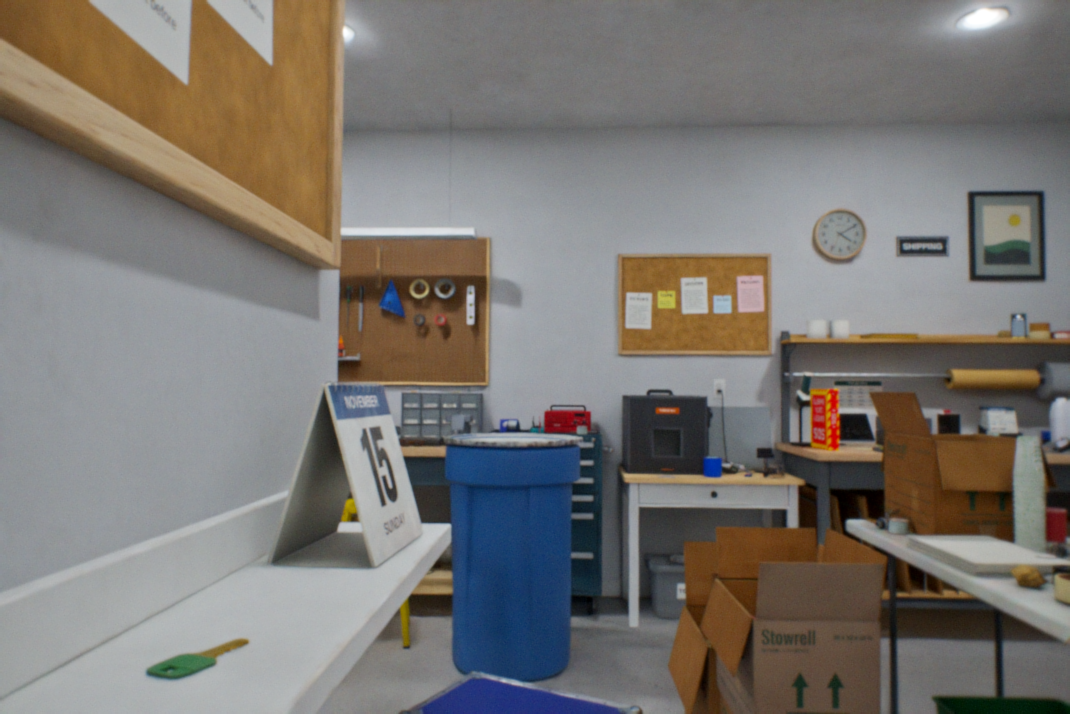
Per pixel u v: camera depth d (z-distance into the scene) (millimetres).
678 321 4566
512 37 3473
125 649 374
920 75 3860
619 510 4552
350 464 552
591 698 2574
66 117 336
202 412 508
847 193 4558
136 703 310
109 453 405
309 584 500
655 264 4588
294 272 676
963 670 3353
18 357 338
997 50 3572
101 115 361
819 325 4320
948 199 4524
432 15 3274
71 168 373
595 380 4592
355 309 4665
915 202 4534
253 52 553
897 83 3962
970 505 2385
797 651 1917
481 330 4617
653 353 4558
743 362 4549
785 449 4292
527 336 4626
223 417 539
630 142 4642
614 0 3137
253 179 554
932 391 4482
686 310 4565
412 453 4008
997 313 4481
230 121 516
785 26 3351
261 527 576
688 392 4559
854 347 4517
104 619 382
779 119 4498
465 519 3242
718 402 4547
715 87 4030
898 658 3499
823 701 1910
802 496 4288
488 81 3972
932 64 3729
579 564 4079
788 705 1912
